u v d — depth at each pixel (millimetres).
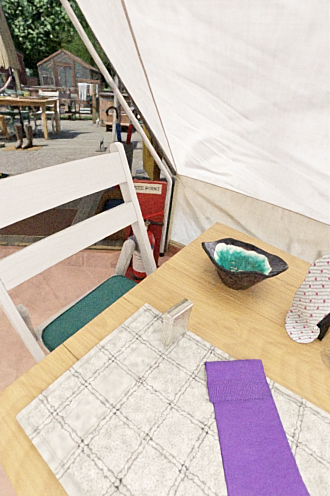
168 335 292
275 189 945
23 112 4446
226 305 388
